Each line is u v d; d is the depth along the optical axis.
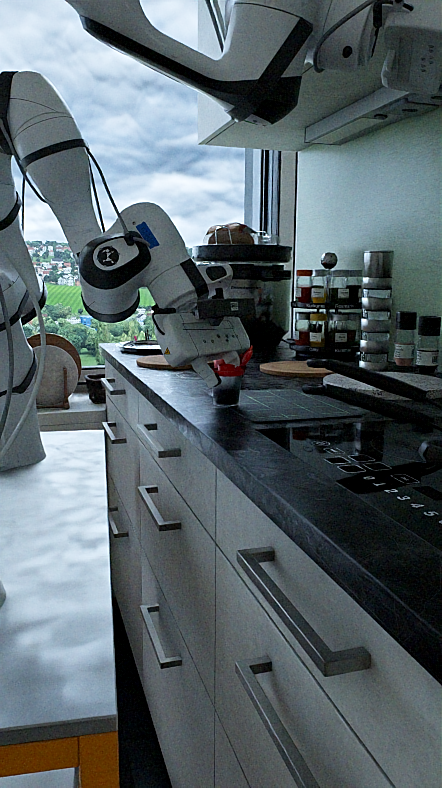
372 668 0.471
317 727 0.570
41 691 0.558
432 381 1.152
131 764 1.443
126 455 1.622
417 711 0.417
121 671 1.784
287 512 0.562
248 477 0.658
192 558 0.993
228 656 0.829
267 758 0.702
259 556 0.647
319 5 0.743
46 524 0.937
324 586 0.542
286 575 0.624
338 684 0.526
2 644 0.630
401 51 0.752
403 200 1.482
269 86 0.706
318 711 0.566
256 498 0.638
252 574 0.606
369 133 1.610
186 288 0.967
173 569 1.134
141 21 0.670
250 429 0.841
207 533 0.904
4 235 1.174
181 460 1.034
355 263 1.709
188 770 1.094
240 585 0.766
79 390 2.281
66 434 1.477
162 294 0.977
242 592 0.760
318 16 0.747
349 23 0.742
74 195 1.054
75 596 0.726
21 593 0.732
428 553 0.463
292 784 0.635
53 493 1.072
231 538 0.792
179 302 0.978
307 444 0.767
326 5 0.746
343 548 0.470
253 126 1.700
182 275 0.972
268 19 0.683
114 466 1.865
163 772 1.420
